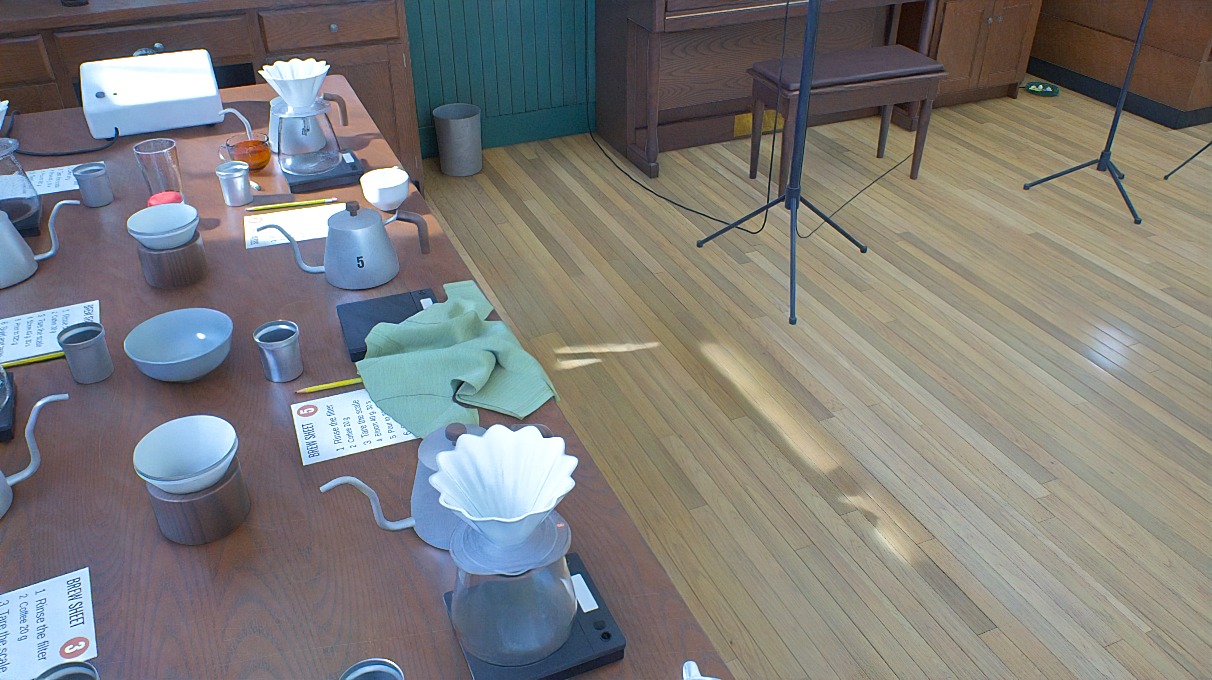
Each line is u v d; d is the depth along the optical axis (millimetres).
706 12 3972
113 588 1078
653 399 2900
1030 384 2955
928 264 3604
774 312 3319
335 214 1644
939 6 4628
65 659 996
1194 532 2416
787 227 3872
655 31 3925
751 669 2076
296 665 989
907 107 4716
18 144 2213
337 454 1272
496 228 3880
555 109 4634
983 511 2484
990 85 5007
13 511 1184
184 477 1076
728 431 2767
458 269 1699
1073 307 3337
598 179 4285
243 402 1371
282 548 1129
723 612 2208
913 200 4081
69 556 1120
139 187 2005
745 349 3127
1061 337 3176
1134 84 4902
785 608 2217
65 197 1965
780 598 2242
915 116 4727
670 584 1079
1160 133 4719
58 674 907
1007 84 5153
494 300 3399
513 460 941
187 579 1089
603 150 4552
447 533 1109
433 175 4332
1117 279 3500
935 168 4369
